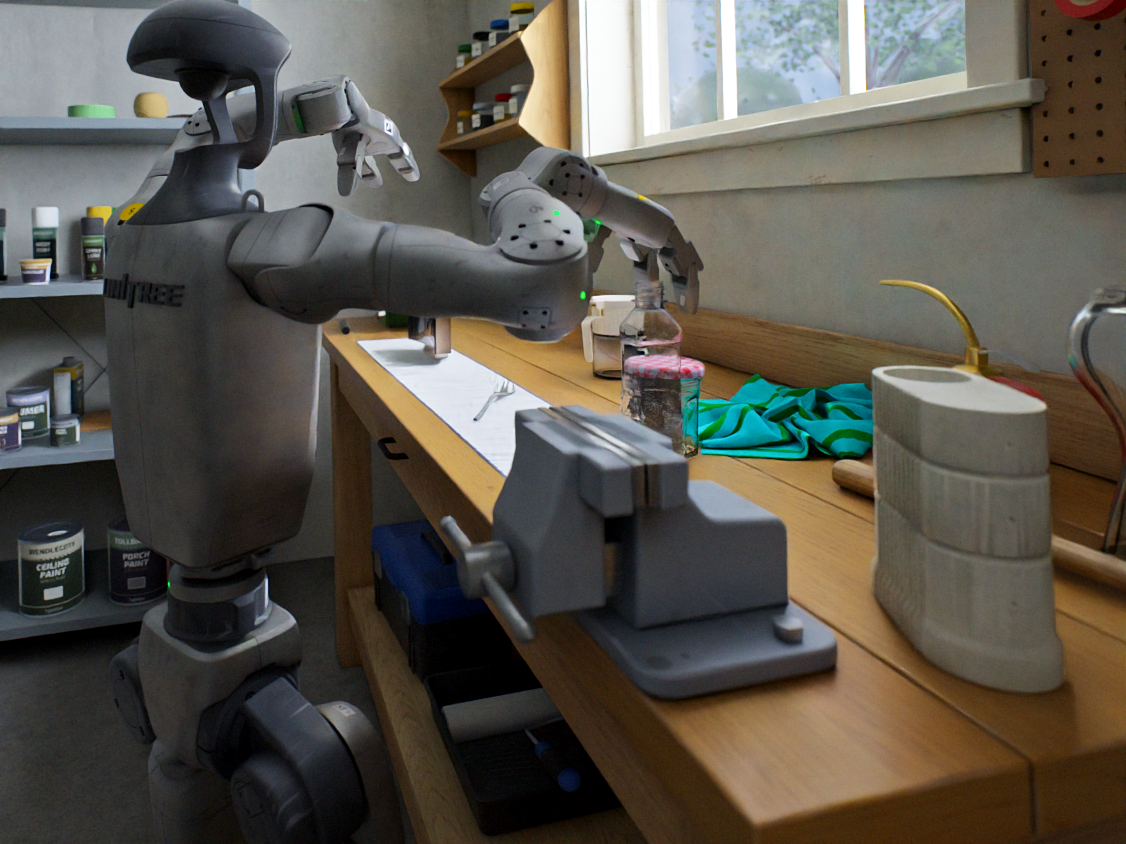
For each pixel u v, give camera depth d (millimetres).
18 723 1811
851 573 577
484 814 1186
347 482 1999
